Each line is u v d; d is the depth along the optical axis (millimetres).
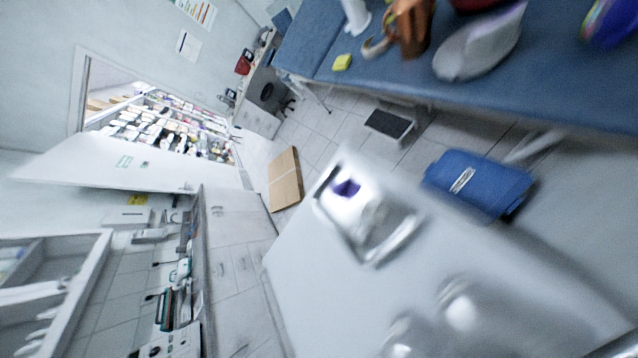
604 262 191
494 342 112
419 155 1021
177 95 1774
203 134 3628
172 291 1040
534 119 315
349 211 325
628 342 102
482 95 368
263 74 2180
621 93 236
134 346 827
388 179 288
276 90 2475
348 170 350
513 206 465
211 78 1884
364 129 1371
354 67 703
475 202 517
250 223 1670
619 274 170
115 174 1358
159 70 1570
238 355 748
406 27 422
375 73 613
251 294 1046
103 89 3168
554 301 142
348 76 717
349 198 331
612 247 196
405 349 151
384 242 264
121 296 960
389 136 1031
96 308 859
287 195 1769
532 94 308
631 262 169
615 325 119
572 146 495
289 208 1846
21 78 1113
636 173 242
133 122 2480
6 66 1048
